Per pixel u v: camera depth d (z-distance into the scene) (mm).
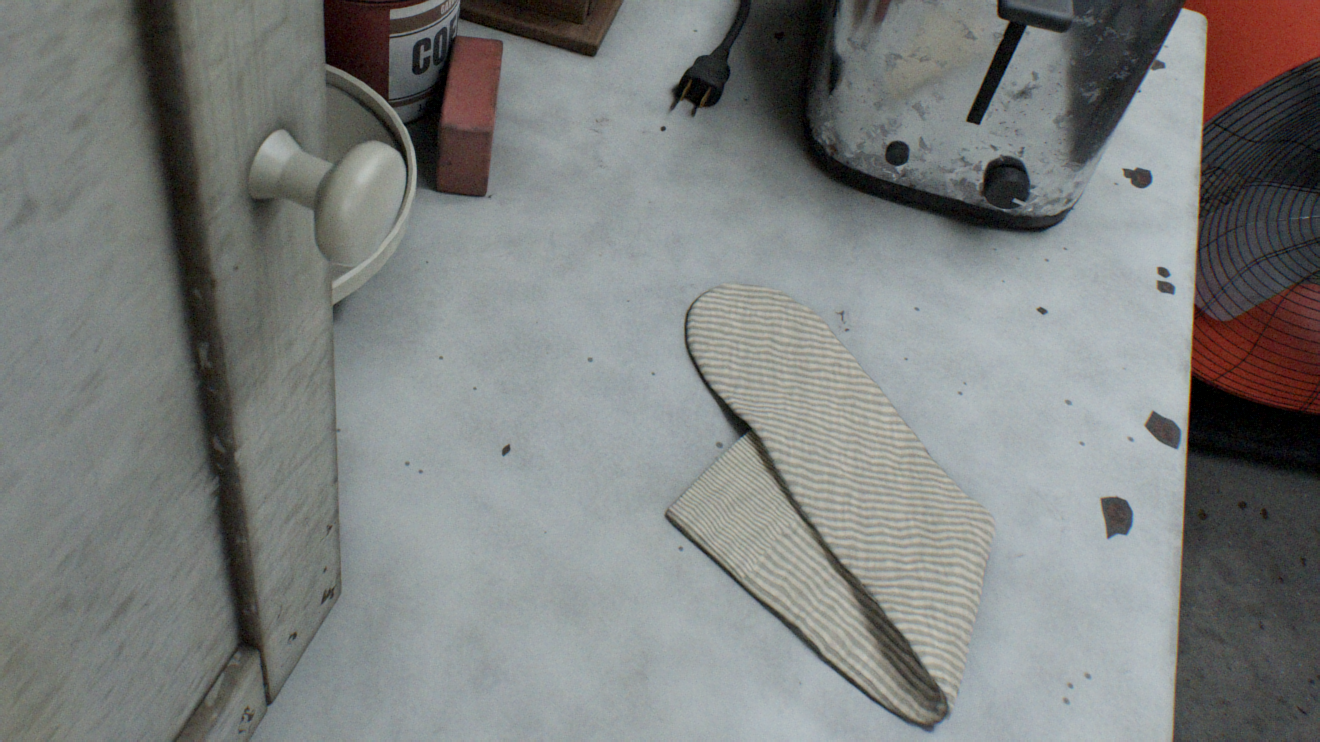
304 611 431
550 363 577
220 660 388
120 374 261
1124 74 589
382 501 515
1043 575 511
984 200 655
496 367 573
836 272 635
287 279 309
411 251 625
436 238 633
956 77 613
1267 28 1252
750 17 806
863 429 555
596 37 757
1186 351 613
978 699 469
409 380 564
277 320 313
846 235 657
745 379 572
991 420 570
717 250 641
